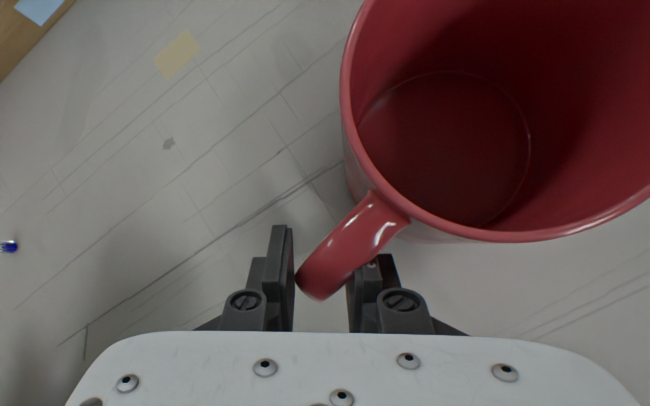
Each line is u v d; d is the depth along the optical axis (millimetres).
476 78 164
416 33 133
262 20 197
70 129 242
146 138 225
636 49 94
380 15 104
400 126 176
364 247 111
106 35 228
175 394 69
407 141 175
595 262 158
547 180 138
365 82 140
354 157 102
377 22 106
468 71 164
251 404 64
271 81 198
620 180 91
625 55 98
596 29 103
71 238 249
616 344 157
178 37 213
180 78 215
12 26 226
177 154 219
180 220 222
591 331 160
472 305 175
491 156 164
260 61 199
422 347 68
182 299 226
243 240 210
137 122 226
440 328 98
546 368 60
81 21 233
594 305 159
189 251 222
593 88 114
